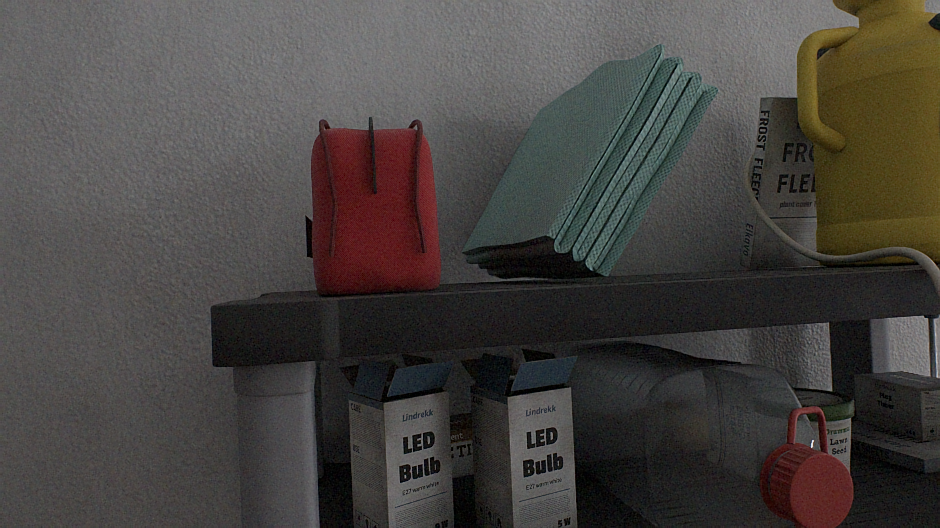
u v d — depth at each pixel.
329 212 0.453
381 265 0.454
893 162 0.685
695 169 0.951
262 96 0.807
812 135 0.723
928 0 1.064
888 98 0.687
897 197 0.683
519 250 0.609
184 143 0.785
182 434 0.777
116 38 0.766
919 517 0.546
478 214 0.872
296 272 0.812
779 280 0.488
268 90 0.809
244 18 0.804
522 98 0.886
